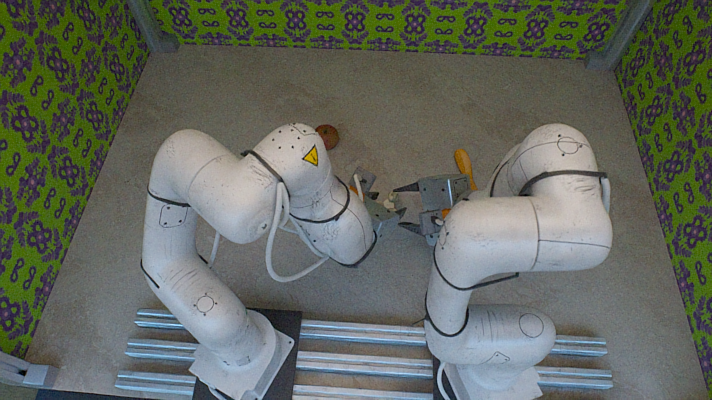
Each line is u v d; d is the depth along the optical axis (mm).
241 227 506
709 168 882
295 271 986
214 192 509
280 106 1224
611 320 923
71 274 988
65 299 960
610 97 1228
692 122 938
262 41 1327
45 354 902
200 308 618
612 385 831
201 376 772
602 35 1226
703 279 882
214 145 548
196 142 542
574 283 964
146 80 1281
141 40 1282
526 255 461
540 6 1167
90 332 924
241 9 1238
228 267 993
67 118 993
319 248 740
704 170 896
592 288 958
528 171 511
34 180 904
